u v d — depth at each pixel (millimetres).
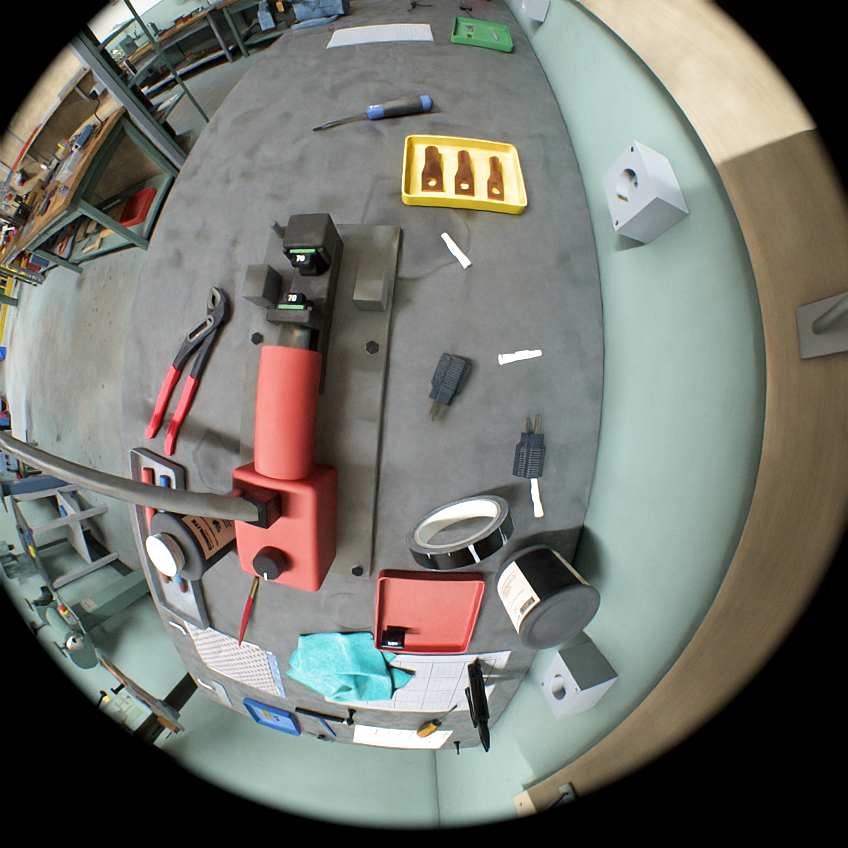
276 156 361
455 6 447
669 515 170
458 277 337
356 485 302
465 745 233
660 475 199
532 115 372
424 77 382
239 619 286
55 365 1235
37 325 1284
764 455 76
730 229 116
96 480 122
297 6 350
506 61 395
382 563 303
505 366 327
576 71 281
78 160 470
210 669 260
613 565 223
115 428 1192
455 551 206
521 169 356
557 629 177
